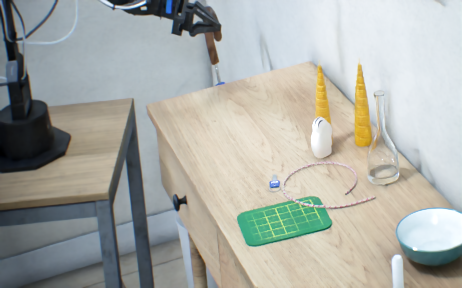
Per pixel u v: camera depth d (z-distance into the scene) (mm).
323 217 2526
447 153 2513
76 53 4095
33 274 4221
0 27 3981
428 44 2517
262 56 3665
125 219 4306
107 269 2910
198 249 2846
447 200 2550
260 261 2410
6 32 2930
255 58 3740
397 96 2718
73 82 4115
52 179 2932
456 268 2323
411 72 2622
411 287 2283
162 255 4302
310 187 2646
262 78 3163
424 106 2586
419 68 2579
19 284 4211
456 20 2375
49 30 4042
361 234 2460
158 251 4328
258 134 2889
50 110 3273
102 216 2871
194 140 2894
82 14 4070
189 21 2968
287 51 3425
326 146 2750
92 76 4134
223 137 2893
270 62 3597
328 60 3112
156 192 4324
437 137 2548
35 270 4220
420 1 2520
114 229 2900
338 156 2756
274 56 3549
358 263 2370
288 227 2505
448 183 2532
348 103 2986
